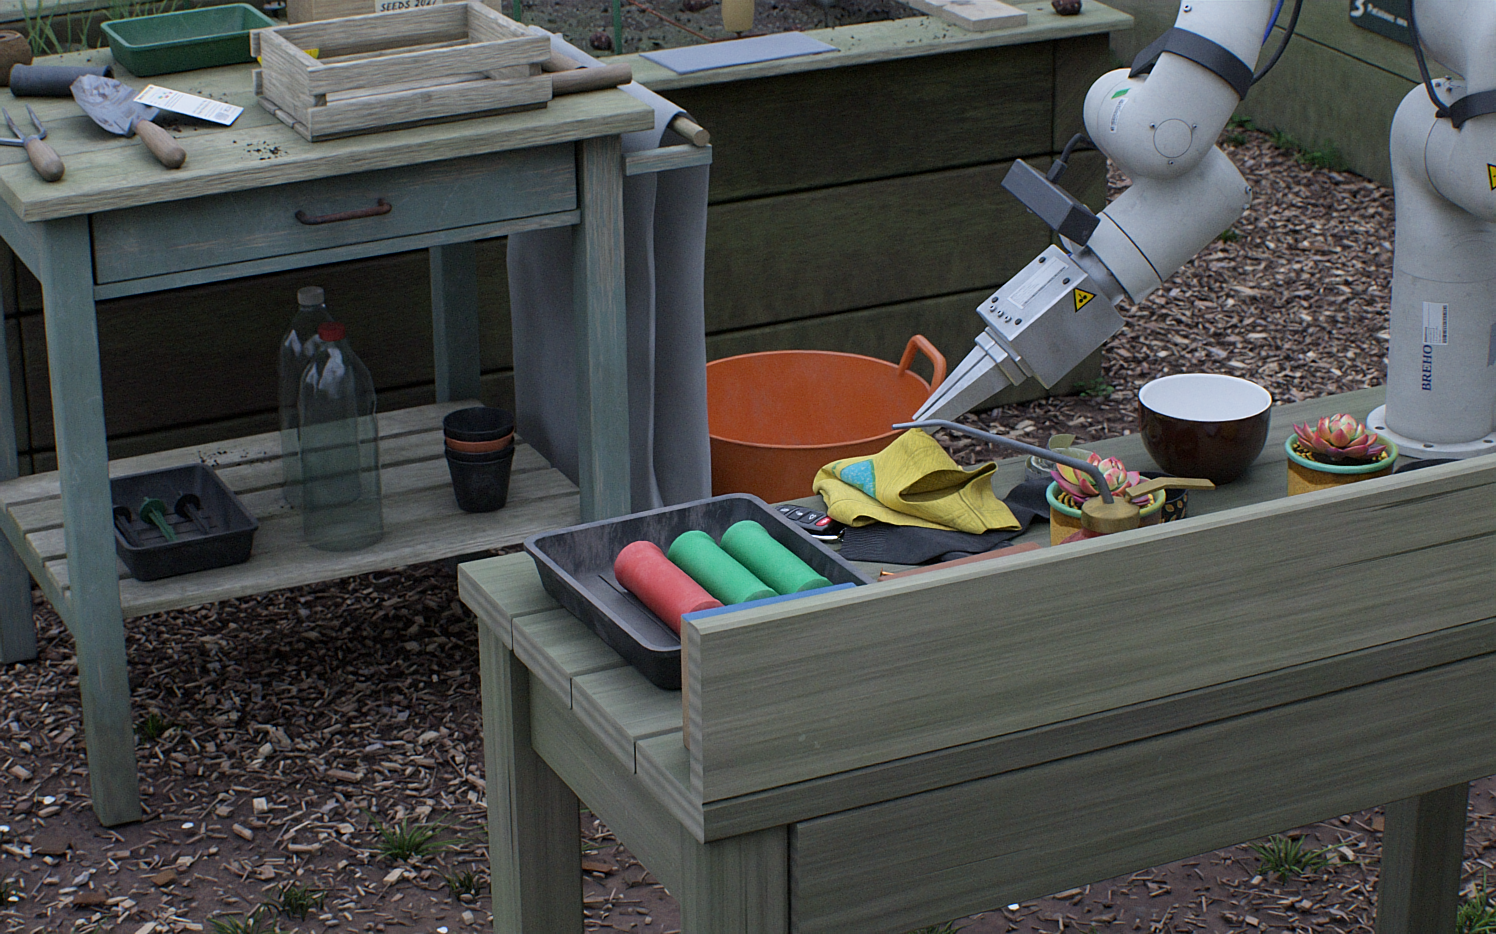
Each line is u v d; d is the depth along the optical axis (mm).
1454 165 2643
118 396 4547
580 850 2667
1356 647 2428
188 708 4258
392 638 4431
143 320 4525
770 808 2245
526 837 2638
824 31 4918
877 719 2259
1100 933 3637
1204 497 2708
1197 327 5556
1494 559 2460
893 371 4574
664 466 4255
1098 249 2610
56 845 3878
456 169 3848
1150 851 2409
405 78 3791
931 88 4942
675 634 2467
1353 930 3674
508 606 2528
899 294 5041
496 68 3839
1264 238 5981
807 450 4301
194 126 3851
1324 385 5284
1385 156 6253
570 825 2653
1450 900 3118
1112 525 2367
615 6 4823
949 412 2640
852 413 4631
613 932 3709
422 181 3835
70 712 4224
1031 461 2751
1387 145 6240
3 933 3706
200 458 4329
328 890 3792
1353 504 2379
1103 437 5080
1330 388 5250
